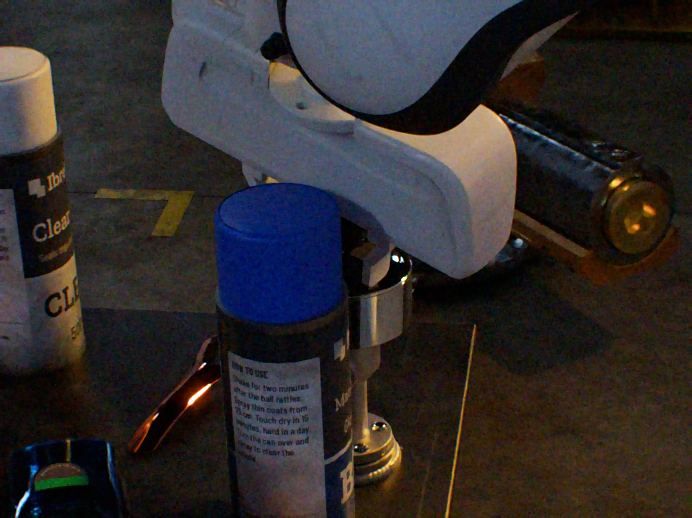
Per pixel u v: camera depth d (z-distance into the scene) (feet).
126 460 3.257
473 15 1.996
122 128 12.528
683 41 13.717
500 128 2.674
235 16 2.809
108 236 10.995
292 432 2.791
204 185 11.617
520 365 9.442
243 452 2.844
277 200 2.737
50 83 3.342
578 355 9.512
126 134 12.428
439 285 10.056
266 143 2.859
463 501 8.345
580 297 10.088
